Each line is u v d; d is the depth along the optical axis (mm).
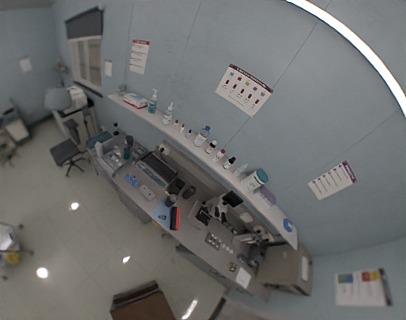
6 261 613
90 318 732
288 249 615
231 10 223
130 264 1291
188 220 931
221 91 577
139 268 1285
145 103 935
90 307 825
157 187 1084
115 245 1390
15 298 488
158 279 1240
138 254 1392
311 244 509
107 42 759
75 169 1857
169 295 1125
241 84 475
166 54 609
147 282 1192
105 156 1265
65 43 1078
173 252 1497
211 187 1059
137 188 1033
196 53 504
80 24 681
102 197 1724
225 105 617
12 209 1126
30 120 1952
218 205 706
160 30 494
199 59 522
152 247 1486
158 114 946
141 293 991
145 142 1407
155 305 768
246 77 432
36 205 1325
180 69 637
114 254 1319
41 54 1174
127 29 581
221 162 782
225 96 581
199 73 585
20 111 1538
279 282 470
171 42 528
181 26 418
